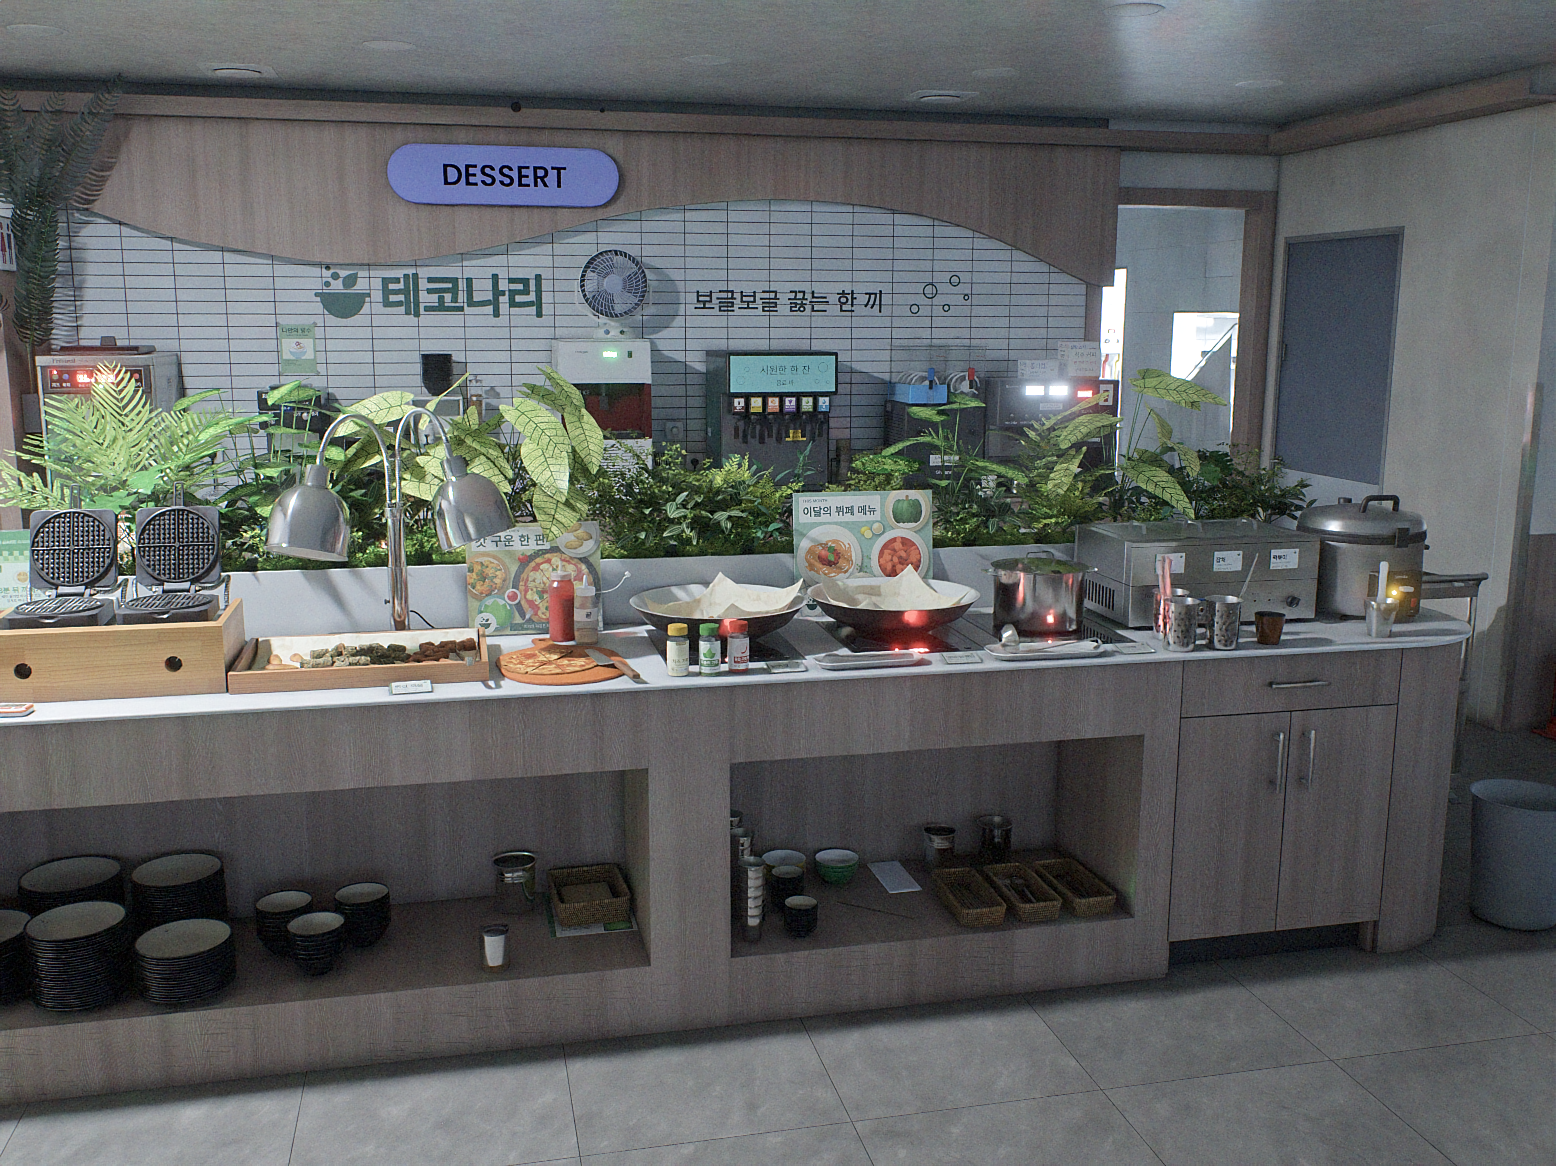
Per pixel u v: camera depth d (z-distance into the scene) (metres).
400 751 3.206
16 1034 3.127
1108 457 7.007
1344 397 7.031
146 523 3.443
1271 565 3.929
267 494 3.728
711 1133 3.046
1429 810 3.895
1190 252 8.419
